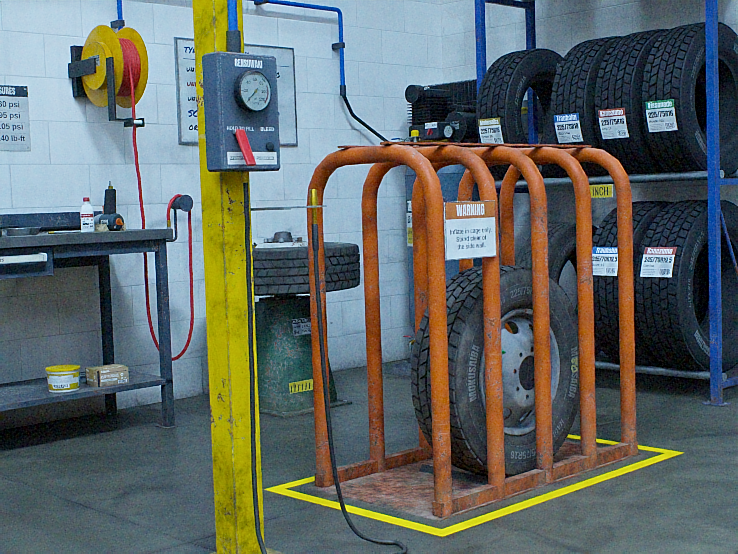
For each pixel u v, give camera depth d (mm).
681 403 5127
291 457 4304
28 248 4475
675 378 5820
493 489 3570
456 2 6934
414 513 3469
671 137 5033
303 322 5308
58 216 5171
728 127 5355
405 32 6820
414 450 4131
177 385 5718
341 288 5139
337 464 4162
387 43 6714
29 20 5102
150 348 5599
